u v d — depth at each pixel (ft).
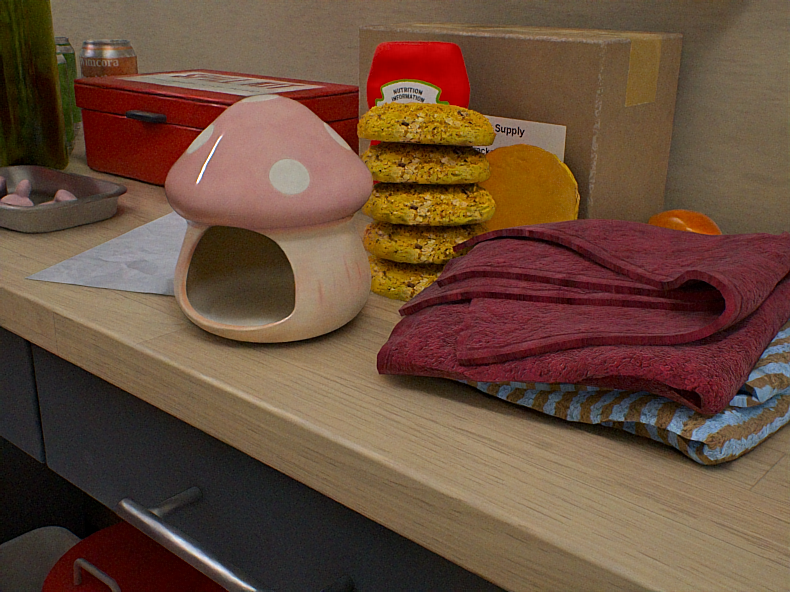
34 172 2.815
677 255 1.513
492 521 1.174
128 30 4.057
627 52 2.078
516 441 1.343
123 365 1.727
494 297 1.540
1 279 2.032
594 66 2.030
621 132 2.146
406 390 1.505
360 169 1.664
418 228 1.908
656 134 2.274
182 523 1.871
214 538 1.799
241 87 2.900
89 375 1.986
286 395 1.483
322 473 1.392
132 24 4.026
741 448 1.273
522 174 2.119
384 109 1.844
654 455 1.309
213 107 2.652
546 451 1.316
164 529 1.651
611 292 1.471
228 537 1.762
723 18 2.311
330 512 1.522
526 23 2.693
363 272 1.720
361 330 1.760
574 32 2.236
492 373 1.395
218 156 1.576
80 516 5.075
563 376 1.323
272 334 1.633
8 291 1.987
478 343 1.430
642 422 1.345
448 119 1.789
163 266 2.129
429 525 1.257
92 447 2.063
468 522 1.204
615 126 2.119
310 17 3.283
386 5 3.033
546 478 1.245
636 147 2.216
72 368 2.033
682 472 1.265
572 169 2.134
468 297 1.564
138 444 1.914
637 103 2.166
